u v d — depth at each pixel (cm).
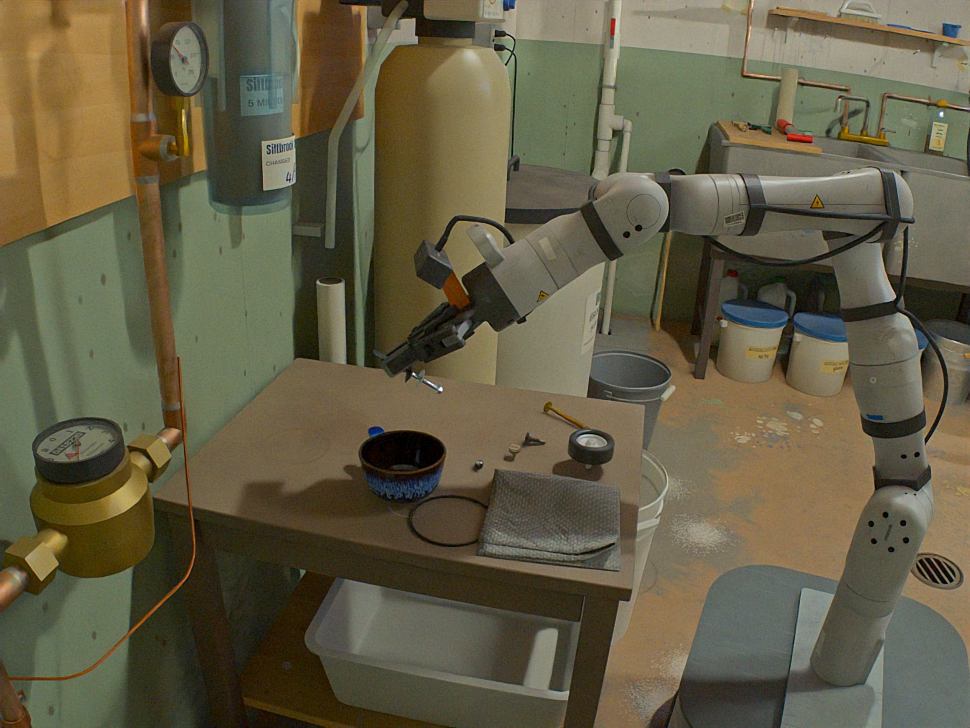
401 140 119.3
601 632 83.2
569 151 307.8
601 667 85.4
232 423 106.8
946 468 219.2
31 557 55.5
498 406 115.4
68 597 77.0
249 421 107.6
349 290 154.5
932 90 264.3
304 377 121.5
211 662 101.3
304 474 96.0
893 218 82.3
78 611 78.8
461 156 119.2
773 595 123.6
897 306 87.5
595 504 88.9
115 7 69.7
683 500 202.4
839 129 279.6
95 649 82.2
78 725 78.8
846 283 91.9
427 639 123.2
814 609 118.6
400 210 124.0
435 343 81.4
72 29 64.3
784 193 82.8
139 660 91.9
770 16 269.2
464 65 114.9
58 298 71.6
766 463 221.0
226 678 102.9
